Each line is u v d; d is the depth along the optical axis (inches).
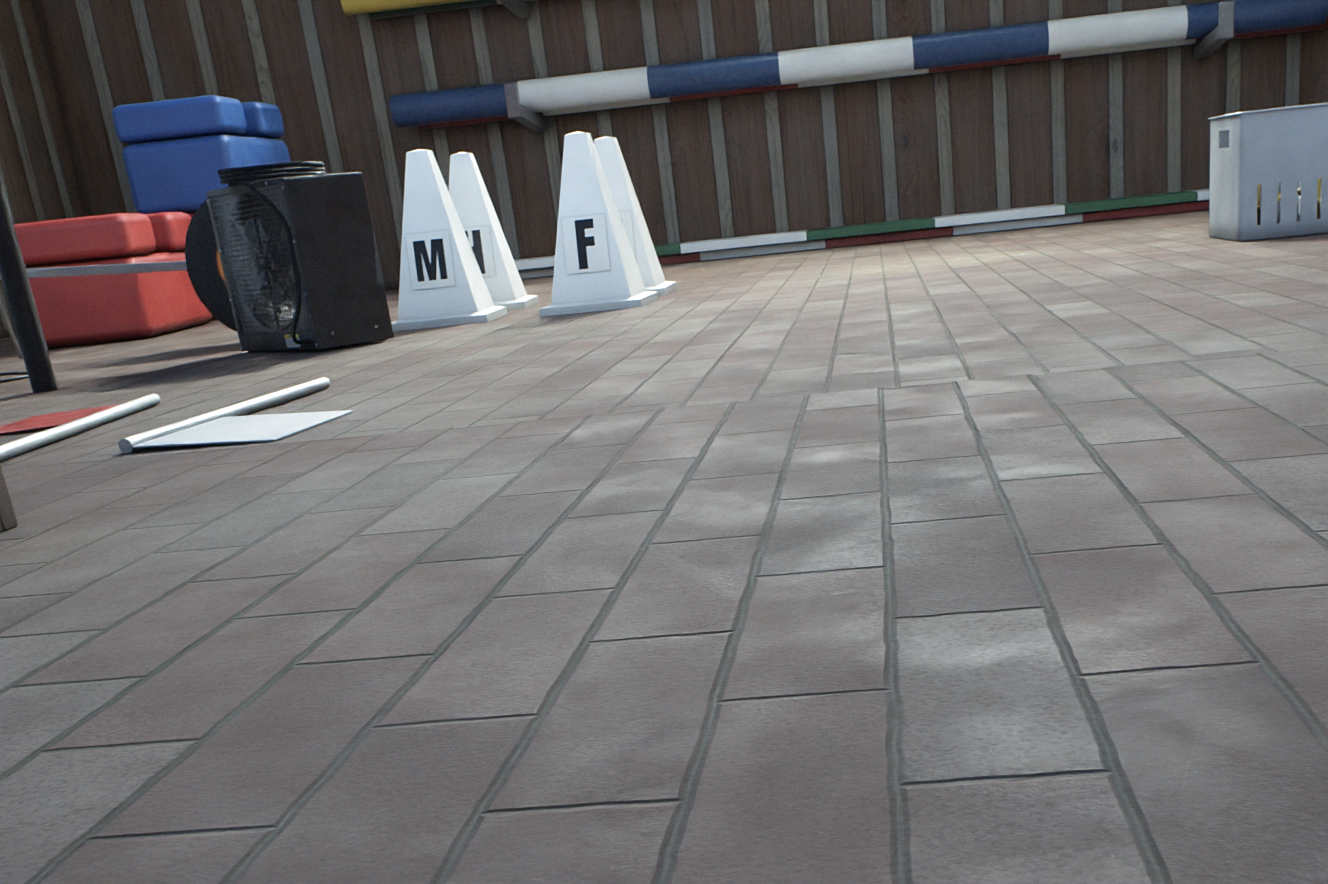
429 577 34.47
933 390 55.89
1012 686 23.19
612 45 194.79
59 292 144.63
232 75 198.98
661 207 201.97
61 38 198.54
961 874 17.16
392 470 50.47
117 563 39.79
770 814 19.37
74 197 203.77
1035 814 18.54
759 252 194.09
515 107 183.83
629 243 131.29
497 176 201.49
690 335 89.18
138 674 28.97
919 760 20.64
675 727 22.94
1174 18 182.77
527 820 19.99
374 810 20.90
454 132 199.98
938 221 190.30
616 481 44.10
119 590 36.51
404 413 65.83
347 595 33.57
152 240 149.21
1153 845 17.38
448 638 29.21
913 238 192.29
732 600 29.80
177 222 156.81
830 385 60.32
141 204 167.37
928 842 18.07
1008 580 29.15
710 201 201.30
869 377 61.52
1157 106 193.59
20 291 95.02
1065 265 115.29
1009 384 55.39
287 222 103.55
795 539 34.43
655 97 190.83
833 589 29.83
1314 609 25.40
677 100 194.57
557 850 18.95
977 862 17.42
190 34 197.39
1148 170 196.54
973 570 30.15
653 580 32.04
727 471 43.83
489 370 80.87
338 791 21.76
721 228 202.26
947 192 198.80
